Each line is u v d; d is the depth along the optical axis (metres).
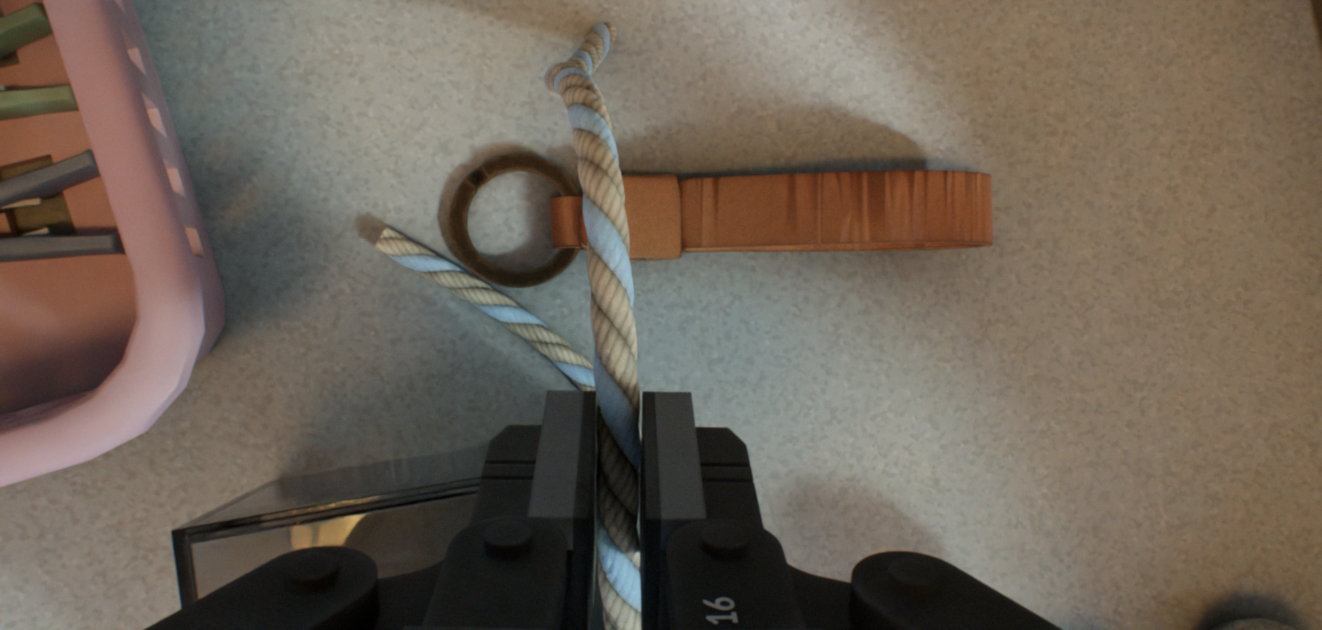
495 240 0.282
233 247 0.275
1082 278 0.296
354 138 0.279
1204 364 0.299
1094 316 0.296
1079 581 0.293
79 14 0.187
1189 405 0.298
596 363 0.157
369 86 0.280
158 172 0.189
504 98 0.283
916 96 0.293
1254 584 0.298
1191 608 0.296
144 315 0.186
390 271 0.279
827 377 0.289
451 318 0.280
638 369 0.284
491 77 0.283
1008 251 0.294
